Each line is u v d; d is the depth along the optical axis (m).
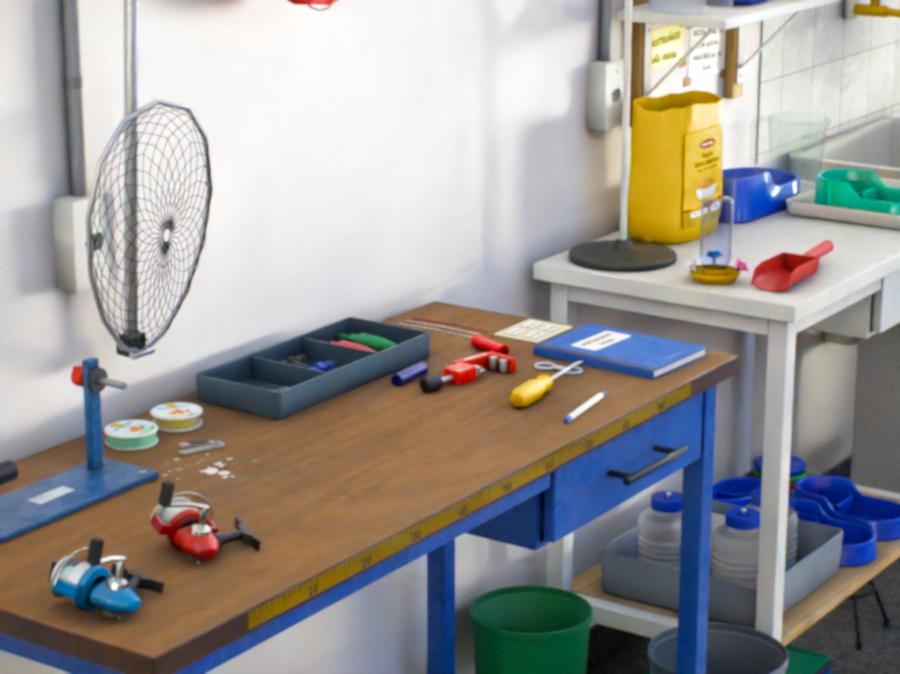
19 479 2.704
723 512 4.148
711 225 3.963
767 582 3.669
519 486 2.751
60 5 2.739
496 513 2.760
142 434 2.810
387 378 3.113
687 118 3.835
